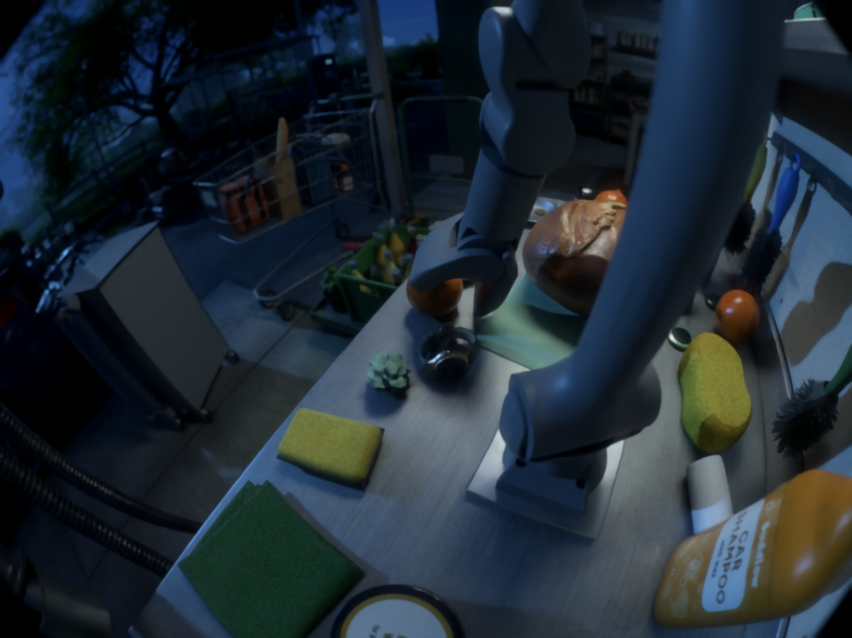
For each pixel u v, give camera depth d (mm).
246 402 1473
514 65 179
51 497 230
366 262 1395
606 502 264
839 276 173
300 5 5731
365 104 6953
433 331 469
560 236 402
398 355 412
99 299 835
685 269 105
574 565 236
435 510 296
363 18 1509
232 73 43539
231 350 1642
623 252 127
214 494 1127
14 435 226
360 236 2472
